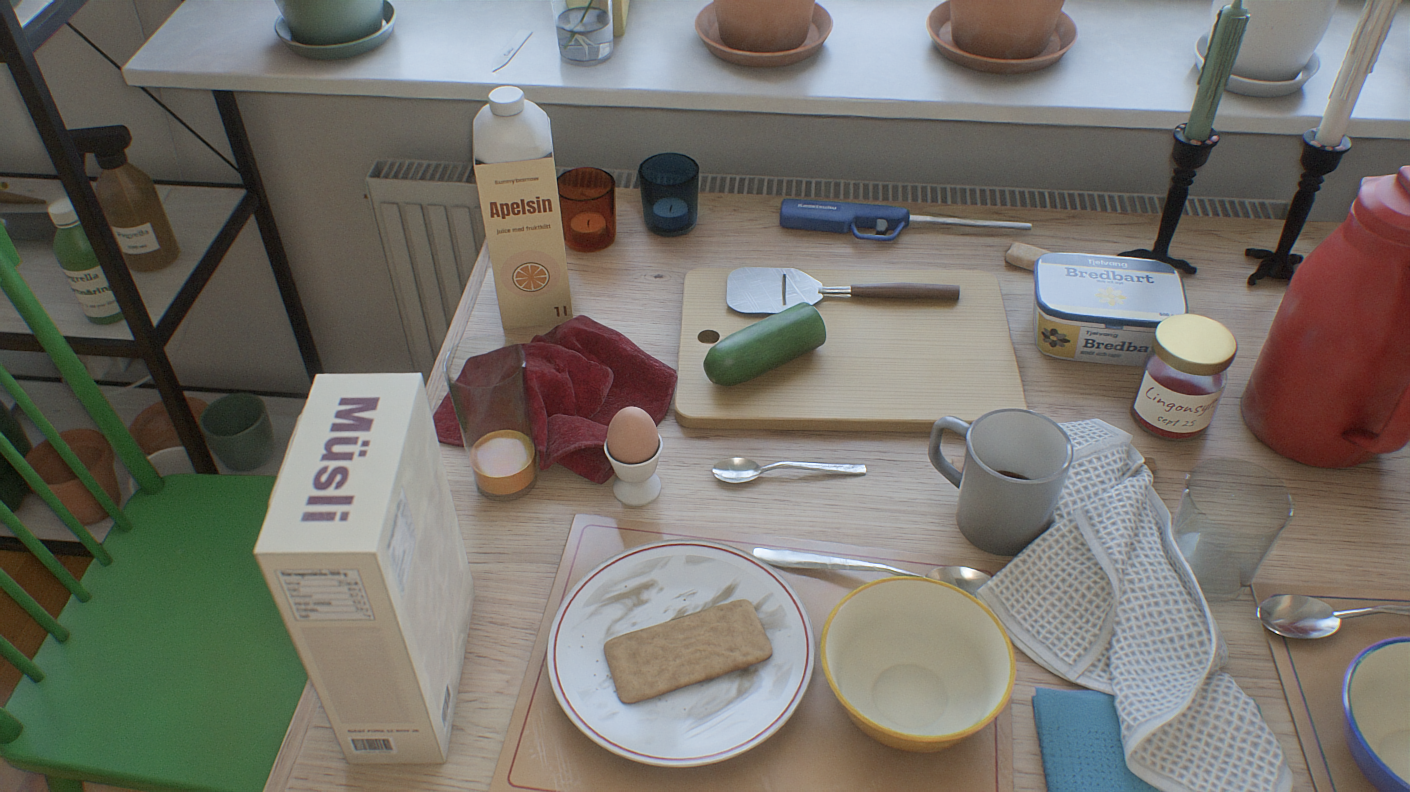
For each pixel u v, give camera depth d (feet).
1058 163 5.110
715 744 2.710
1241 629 2.994
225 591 4.312
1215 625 2.840
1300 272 3.200
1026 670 2.919
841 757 2.744
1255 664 2.920
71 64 5.305
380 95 4.403
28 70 3.896
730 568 3.079
